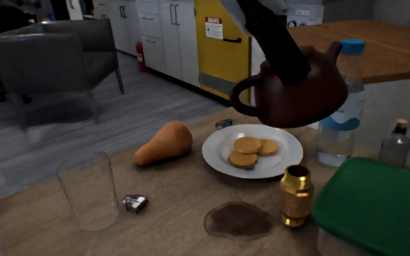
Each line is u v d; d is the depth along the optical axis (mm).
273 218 432
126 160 590
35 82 2266
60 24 2653
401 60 900
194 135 662
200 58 2552
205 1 2258
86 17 5347
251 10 264
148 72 3597
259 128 638
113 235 422
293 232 407
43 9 6959
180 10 2568
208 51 2432
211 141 602
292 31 1377
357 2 1741
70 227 441
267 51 295
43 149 2121
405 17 1813
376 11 1927
